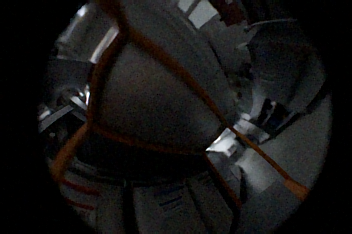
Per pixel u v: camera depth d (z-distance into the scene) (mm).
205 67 2028
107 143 228
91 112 93
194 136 379
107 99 126
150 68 148
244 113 2448
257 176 484
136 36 76
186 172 744
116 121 166
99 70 71
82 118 107
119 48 83
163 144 308
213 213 147
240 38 533
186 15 624
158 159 471
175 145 350
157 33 1044
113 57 86
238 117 3299
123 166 356
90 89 73
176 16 660
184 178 344
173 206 141
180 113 262
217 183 452
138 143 217
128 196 132
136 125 207
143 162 421
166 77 179
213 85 2571
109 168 300
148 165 468
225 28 530
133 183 148
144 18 627
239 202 138
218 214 135
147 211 82
